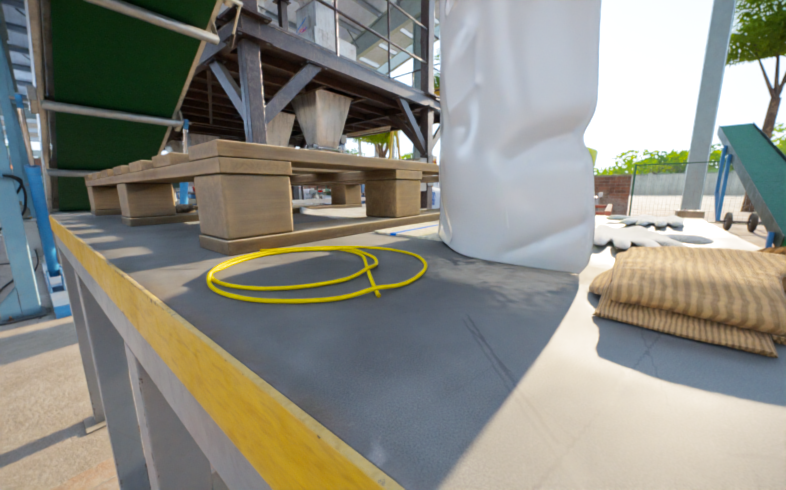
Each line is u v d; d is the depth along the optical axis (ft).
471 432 0.335
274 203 1.384
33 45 5.562
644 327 0.572
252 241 1.314
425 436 0.330
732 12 25.607
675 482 0.276
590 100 0.824
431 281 0.882
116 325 1.319
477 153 1.056
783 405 0.371
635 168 24.498
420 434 0.333
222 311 0.679
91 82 6.355
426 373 0.443
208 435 0.652
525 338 0.543
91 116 7.169
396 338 0.548
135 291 0.867
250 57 8.024
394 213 2.127
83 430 3.848
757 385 0.409
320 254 1.267
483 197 1.059
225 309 0.690
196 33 5.949
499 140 0.984
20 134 20.526
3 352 5.753
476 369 0.452
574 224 0.901
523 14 0.861
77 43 5.540
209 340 0.541
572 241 0.905
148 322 0.815
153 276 0.965
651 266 0.664
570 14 0.808
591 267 1.017
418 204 2.321
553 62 0.844
